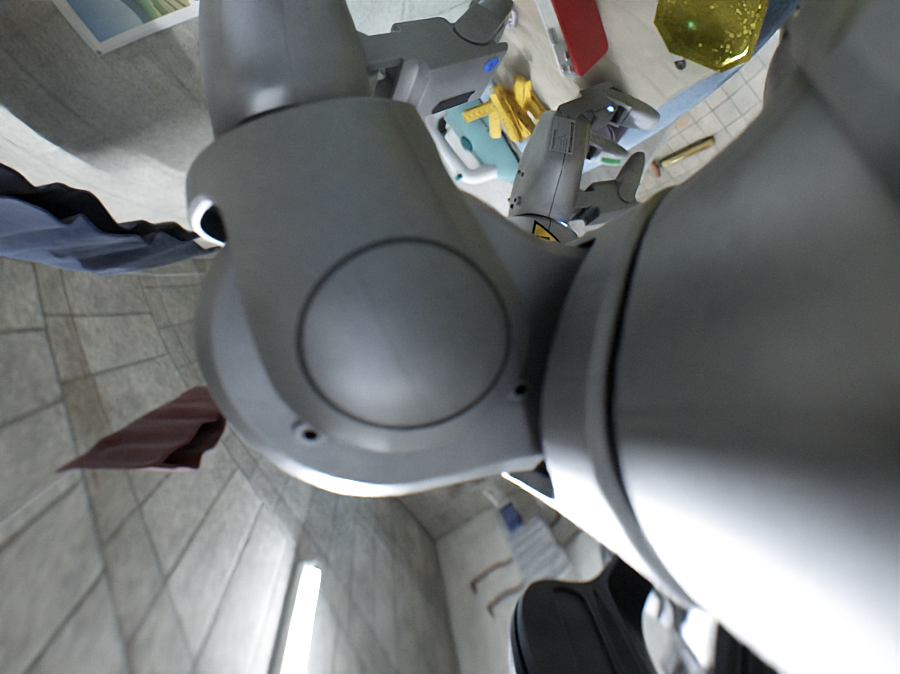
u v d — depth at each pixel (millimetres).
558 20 300
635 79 304
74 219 128
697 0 161
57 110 265
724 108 698
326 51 61
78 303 304
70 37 233
